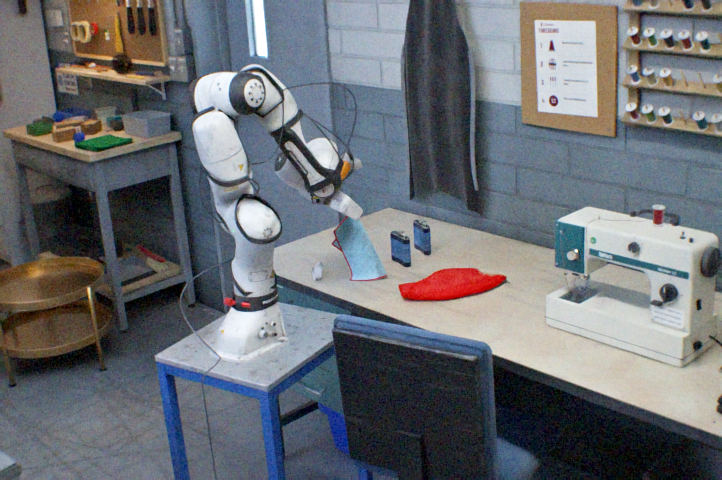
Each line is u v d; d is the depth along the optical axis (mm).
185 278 4719
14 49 5189
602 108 2726
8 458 1575
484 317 2568
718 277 2612
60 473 3381
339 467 3324
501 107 3024
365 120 3518
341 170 2596
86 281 4199
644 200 2725
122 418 3744
